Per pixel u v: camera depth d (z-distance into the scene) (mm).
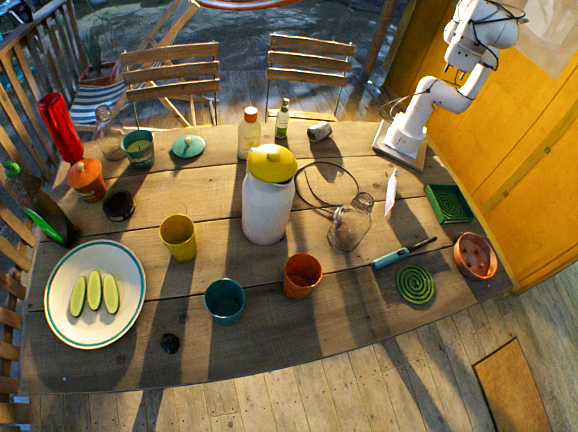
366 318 624
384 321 626
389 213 813
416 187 899
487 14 400
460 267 733
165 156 795
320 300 633
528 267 1487
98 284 540
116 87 1625
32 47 1079
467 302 686
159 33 2916
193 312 567
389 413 1133
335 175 860
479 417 1142
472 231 837
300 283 644
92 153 757
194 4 1082
